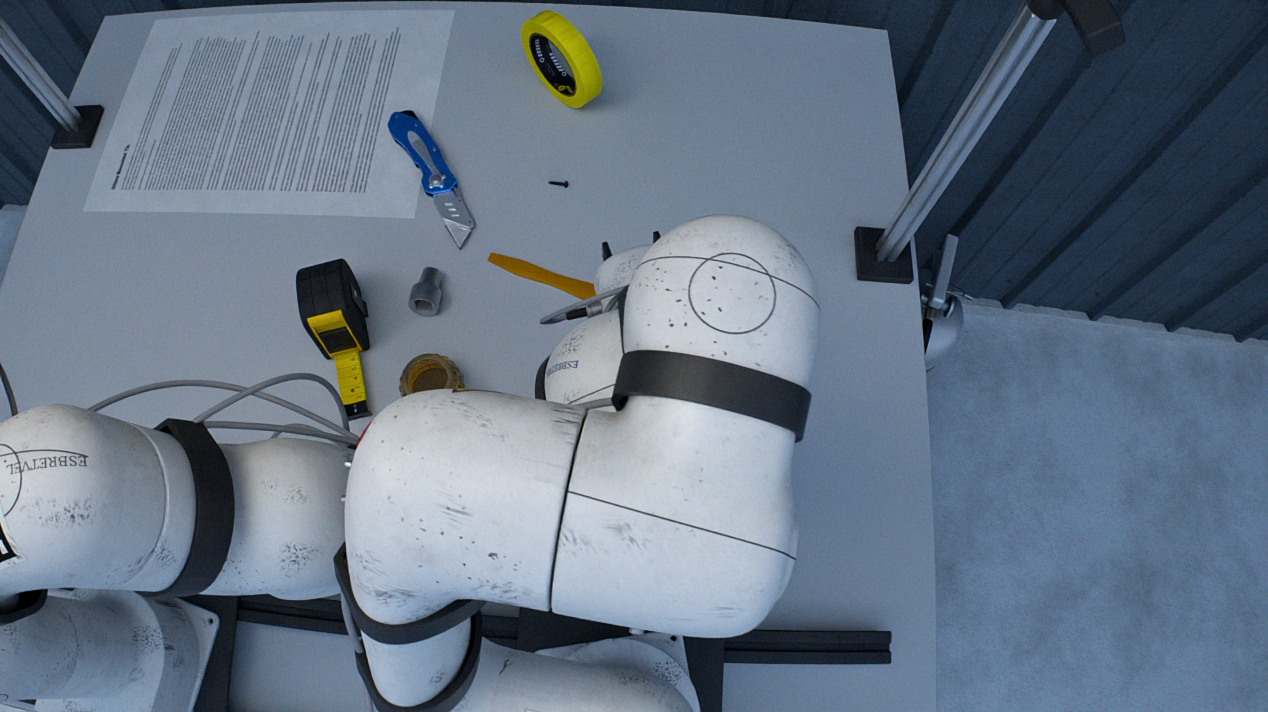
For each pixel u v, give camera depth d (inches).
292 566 15.47
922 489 30.82
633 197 34.98
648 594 11.13
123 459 12.34
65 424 11.67
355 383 31.40
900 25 41.55
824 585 29.52
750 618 11.36
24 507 10.80
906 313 33.38
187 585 14.21
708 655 27.25
